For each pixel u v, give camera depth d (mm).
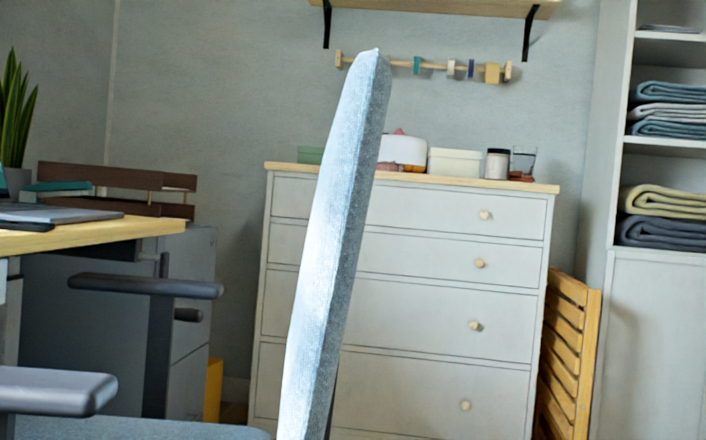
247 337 2613
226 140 2597
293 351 630
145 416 1078
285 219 2114
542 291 2044
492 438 2072
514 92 2486
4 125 1744
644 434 2060
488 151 2070
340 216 595
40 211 1149
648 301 2047
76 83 2358
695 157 2357
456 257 2065
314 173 2100
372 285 2093
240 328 2615
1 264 838
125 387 1598
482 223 2055
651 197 2102
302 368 603
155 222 1300
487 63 2415
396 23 2520
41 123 2170
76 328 1605
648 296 2046
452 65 2421
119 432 931
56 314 1609
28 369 546
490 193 2049
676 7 2395
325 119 2557
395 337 2091
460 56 2501
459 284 2067
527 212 2040
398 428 2100
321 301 599
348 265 601
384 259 2087
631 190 2121
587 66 2457
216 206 2609
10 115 1747
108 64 2573
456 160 2112
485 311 2062
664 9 2399
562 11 2460
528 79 2479
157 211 1686
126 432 933
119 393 1600
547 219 2035
